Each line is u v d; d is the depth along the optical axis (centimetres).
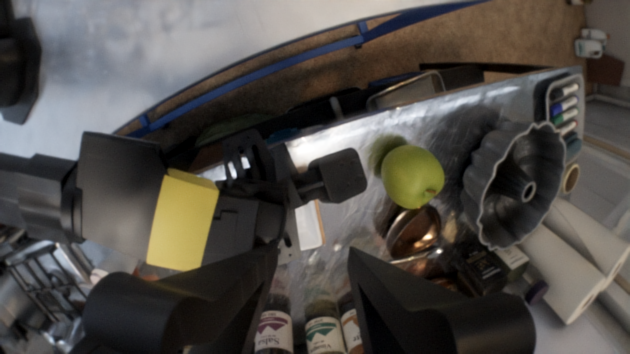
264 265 8.3
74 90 24.8
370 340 6.6
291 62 93.6
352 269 9.4
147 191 11.0
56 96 24.2
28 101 22.1
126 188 10.3
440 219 42.6
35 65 20.3
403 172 31.8
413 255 48.9
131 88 26.9
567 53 121.3
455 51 117.3
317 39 109.1
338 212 42.3
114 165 9.8
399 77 108.4
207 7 24.7
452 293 5.4
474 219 38.3
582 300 26.1
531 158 42.1
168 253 11.8
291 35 27.6
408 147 34.3
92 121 27.3
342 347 43.7
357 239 45.1
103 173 9.5
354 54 113.9
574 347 26.0
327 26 27.7
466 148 40.7
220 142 75.8
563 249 36.0
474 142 40.4
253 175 25.6
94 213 9.4
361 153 38.6
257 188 16.1
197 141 98.3
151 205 11.2
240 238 14.4
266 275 8.6
